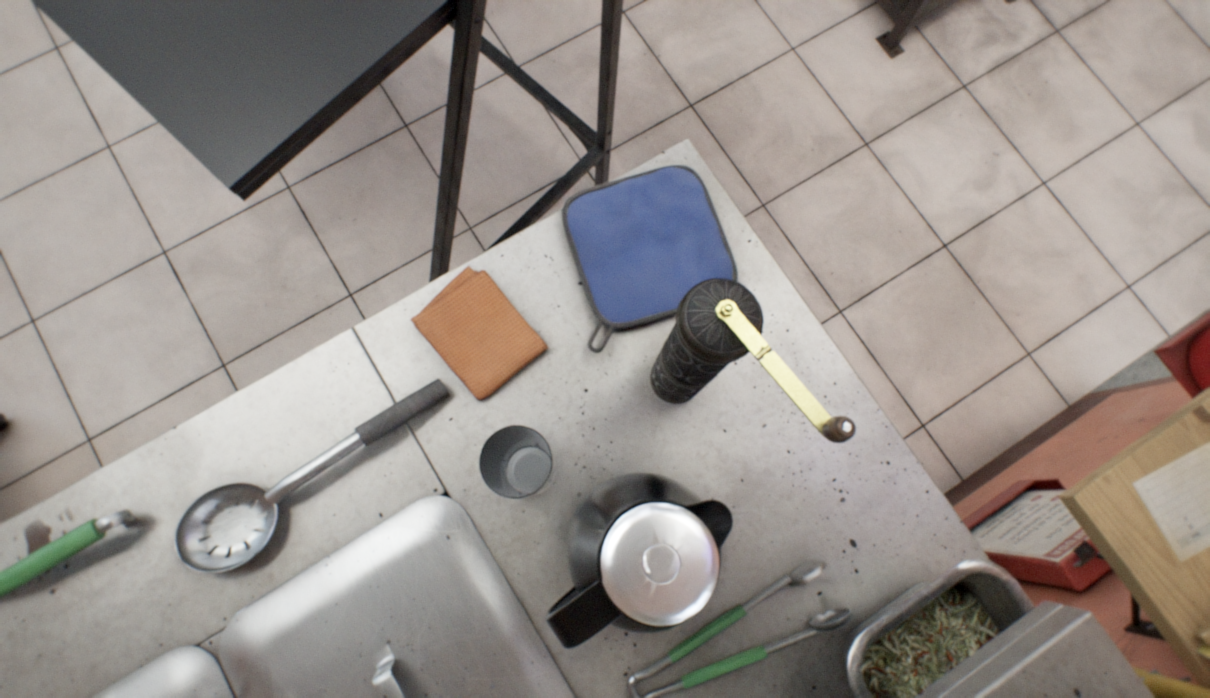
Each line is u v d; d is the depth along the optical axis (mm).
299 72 759
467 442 705
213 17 771
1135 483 615
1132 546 603
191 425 700
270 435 700
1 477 1526
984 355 1658
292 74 758
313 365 718
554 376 723
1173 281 1716
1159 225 1750
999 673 486
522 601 672
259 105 749
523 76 1522
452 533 675
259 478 691
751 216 1721
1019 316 1683
